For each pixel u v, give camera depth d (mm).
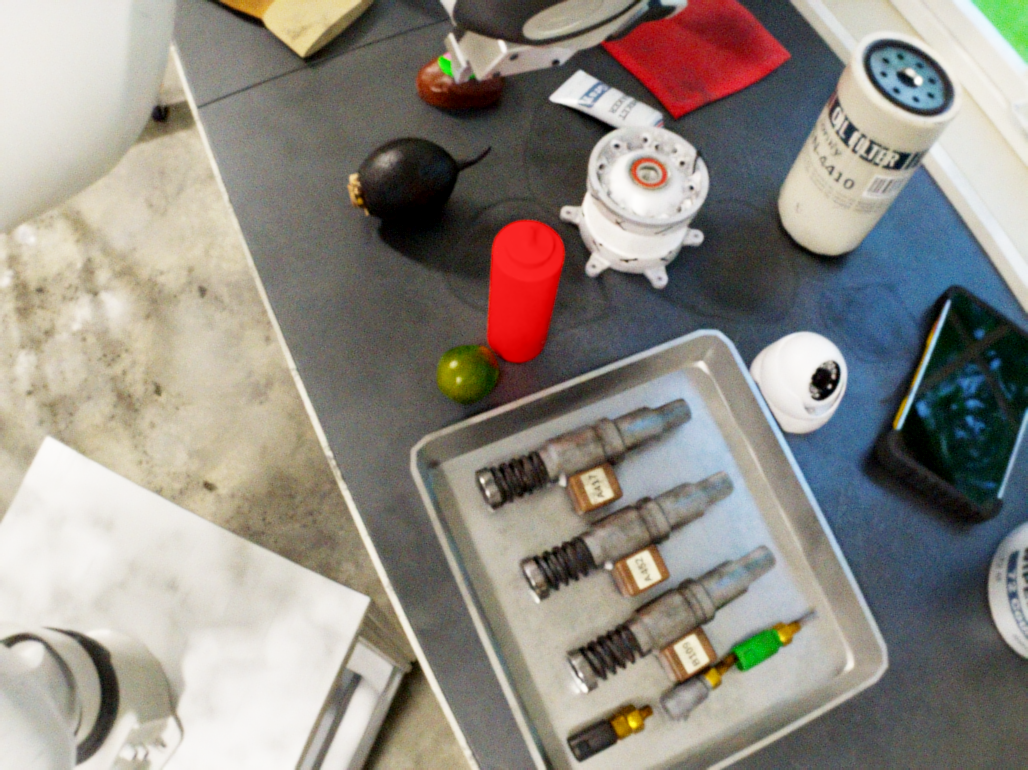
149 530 844
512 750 668
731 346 760
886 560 744
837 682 689
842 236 813
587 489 718
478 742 669
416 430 767
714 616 683
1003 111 908
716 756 643
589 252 845
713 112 925
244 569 837
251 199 848
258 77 911
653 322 821
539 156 886
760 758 673
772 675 697
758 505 754
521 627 703
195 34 934
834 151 728
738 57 957
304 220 842
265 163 866
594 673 692
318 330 798
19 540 828
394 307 811
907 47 673
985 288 864
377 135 886
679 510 710
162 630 807
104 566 826
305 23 916
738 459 769
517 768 662
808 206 804
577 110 913
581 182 877
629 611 713
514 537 732
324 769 1411
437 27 951
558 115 909
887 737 682
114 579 822
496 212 857
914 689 699
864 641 684
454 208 856
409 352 795
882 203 759
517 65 523
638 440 736
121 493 857
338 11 924
